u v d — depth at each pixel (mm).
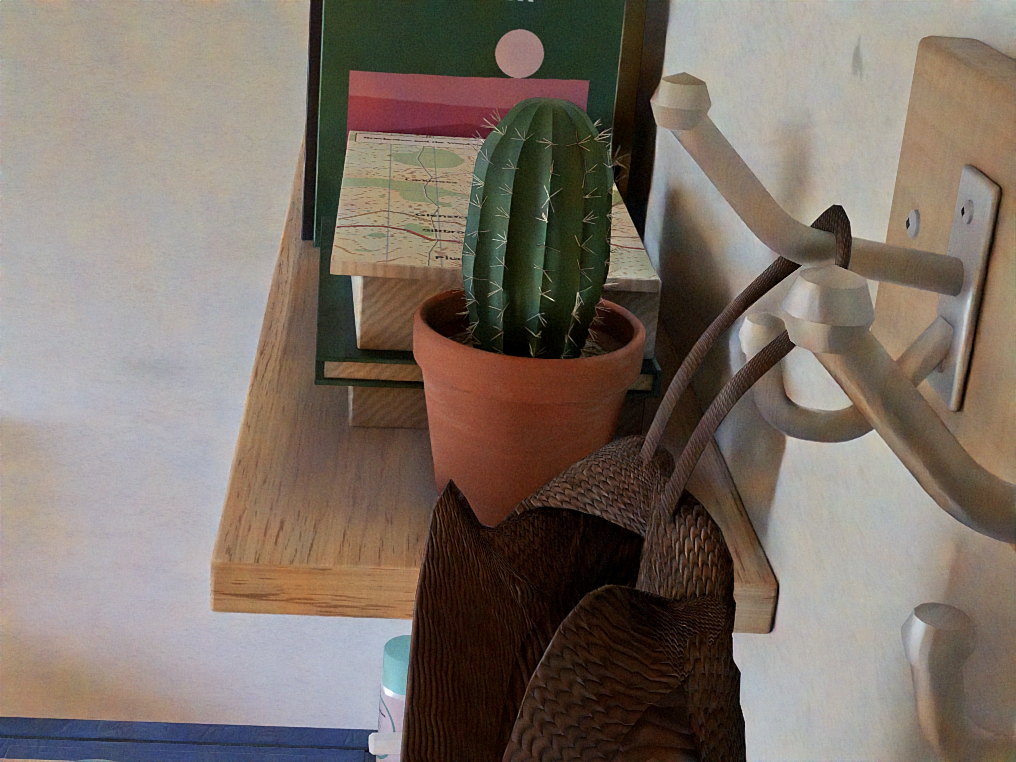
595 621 385
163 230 2475
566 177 617
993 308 383
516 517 447
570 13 932
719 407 389
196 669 2744
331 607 625
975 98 402
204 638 2724
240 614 2712
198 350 2545
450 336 682
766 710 644
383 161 855
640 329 656
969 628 268
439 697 452
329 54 933
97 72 2386
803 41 640
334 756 2043
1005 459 372
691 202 848
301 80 2406
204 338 2539
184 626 2714
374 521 655
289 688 2767
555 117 617
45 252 2477
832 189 589
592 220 629
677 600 394
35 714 2758
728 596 386
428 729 452
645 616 395
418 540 643
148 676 2744
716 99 799
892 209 461
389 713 1459
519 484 645
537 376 618
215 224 2476
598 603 384
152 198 2456
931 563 469
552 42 937
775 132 678
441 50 936
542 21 933
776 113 678
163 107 2409
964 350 395
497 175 622
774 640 637
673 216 896
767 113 693
